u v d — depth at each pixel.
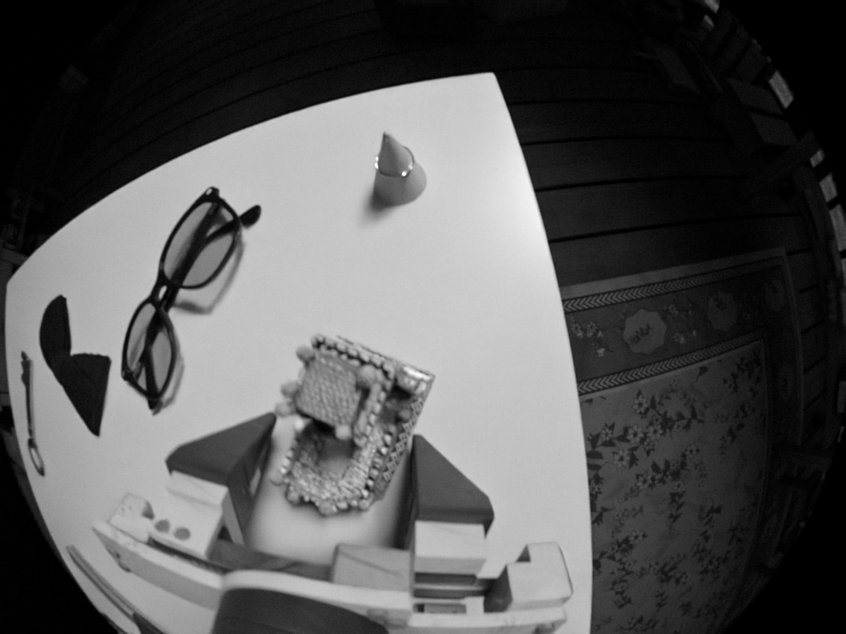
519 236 0.193
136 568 0.084
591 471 0.864
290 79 1.055
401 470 0.186
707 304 0.877
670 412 0.860
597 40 0.996
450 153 0.201
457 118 0.203
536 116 0.975
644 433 0.861
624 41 0.986
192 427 0.197
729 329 0.864
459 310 0.192
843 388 0.468
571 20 1.008
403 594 0.082
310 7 1.102
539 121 0.972
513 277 0.192
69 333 0.214
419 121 0.204
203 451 0.119
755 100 0.687
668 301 0.889
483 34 1.020
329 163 0.206
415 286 0.195
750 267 0.873
